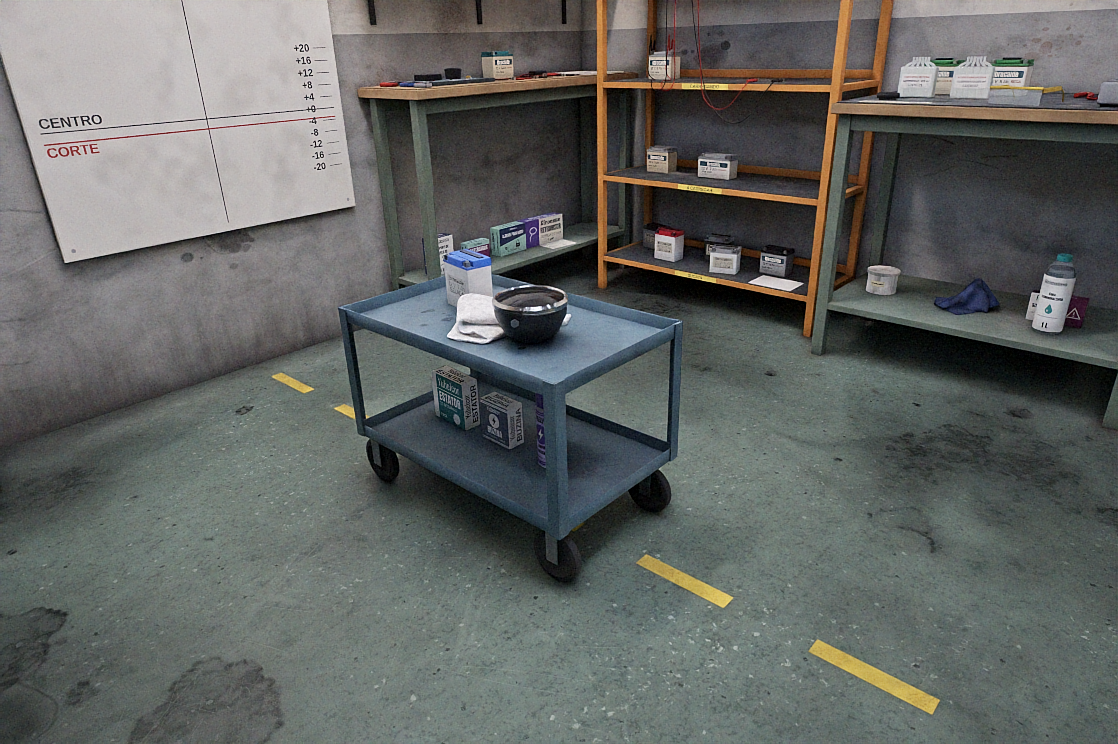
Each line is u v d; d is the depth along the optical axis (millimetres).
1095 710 1249
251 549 1715
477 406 1903
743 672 1344
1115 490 1838
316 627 1478
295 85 2551
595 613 1493
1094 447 2028
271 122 2522
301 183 2658
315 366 2694
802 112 2965
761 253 3026
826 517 1768
